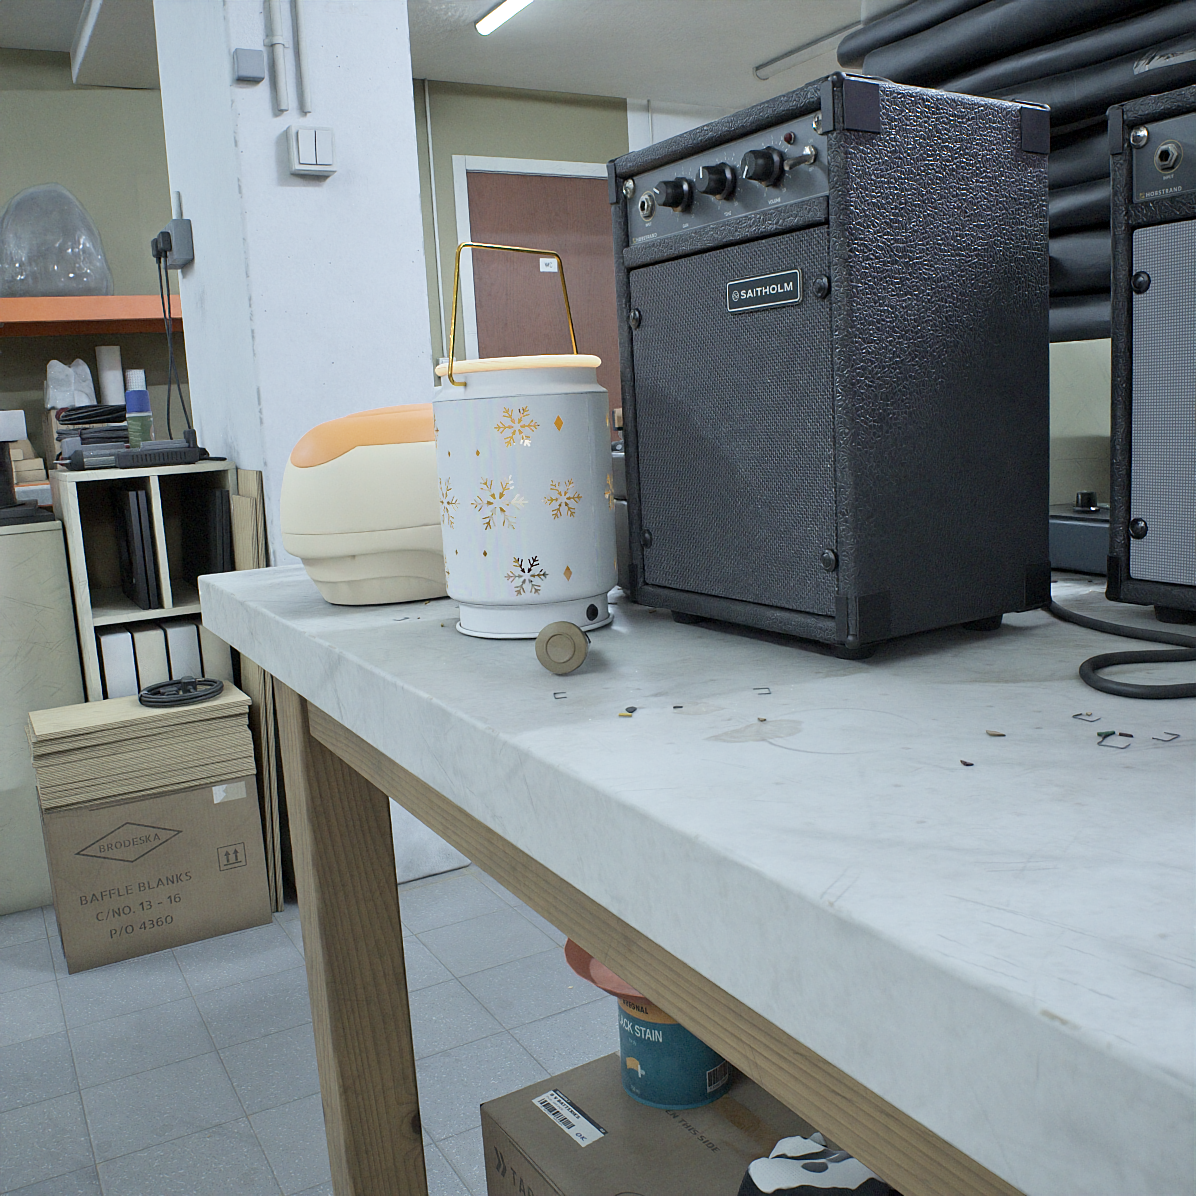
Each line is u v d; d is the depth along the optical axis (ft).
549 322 17.655
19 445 13.661
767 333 1.912
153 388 14.894
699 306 2.059
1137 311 1.982
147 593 7.323
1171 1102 0.715
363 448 2.642
